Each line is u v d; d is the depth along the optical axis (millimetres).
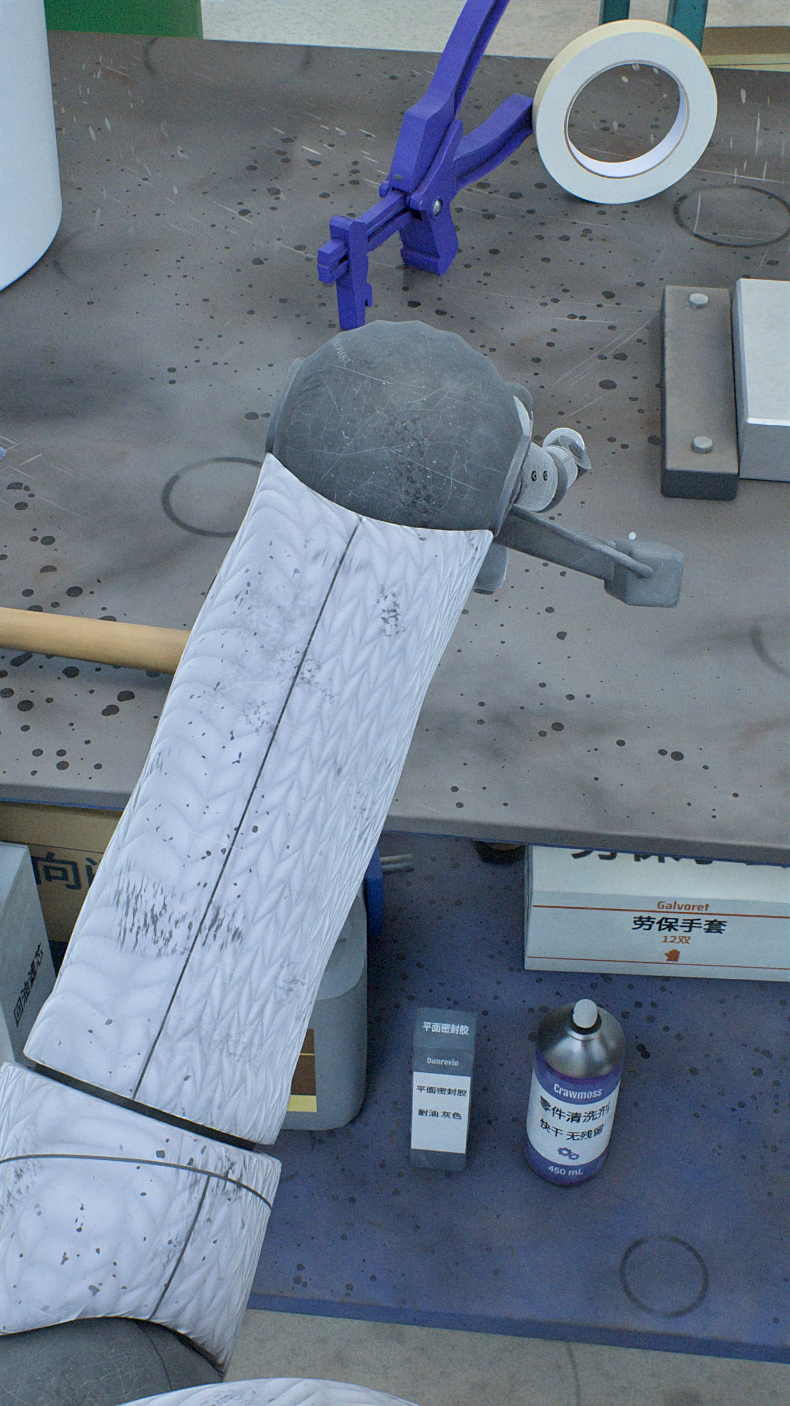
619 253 1131
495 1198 1398
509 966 1554
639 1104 1458
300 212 1163
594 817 800
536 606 898
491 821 798
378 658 469
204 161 1208
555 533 541
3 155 1039
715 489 952
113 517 944
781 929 1493
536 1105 1353
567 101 1119
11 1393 399
